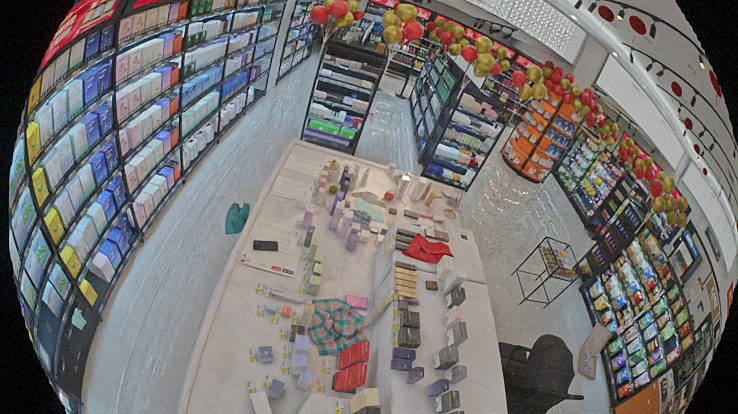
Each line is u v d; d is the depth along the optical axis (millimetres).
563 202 5895
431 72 5442
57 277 879
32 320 405
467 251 1757
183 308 1896
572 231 5020
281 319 1424
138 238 2004
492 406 1041
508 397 1579
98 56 854
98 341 1294
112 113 1319
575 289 3690
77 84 783
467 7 4914
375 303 1644
